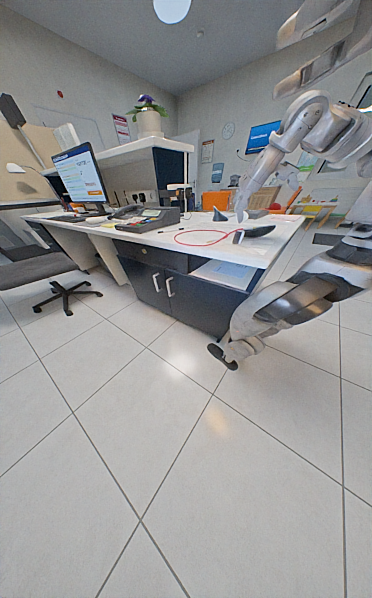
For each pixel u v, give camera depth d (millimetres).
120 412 602
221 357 757
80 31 1719
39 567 358
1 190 1223
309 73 216
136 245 569
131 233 561
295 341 831
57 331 979
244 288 436
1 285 762
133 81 2428
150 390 663
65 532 394
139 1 1479
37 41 1666
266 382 667
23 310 1180
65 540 385
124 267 795
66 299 1135
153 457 497
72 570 354
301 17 159
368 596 317
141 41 1876
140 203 1134
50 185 1283
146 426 563
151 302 965
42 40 1685
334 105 212
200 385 670
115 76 2250
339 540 367
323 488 430
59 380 719
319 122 221
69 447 526
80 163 784
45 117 1971
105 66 2126
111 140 2613
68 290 1216
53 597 331
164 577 342
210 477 457
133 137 2837
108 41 1852
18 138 1157
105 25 1673
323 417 559
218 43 1963
